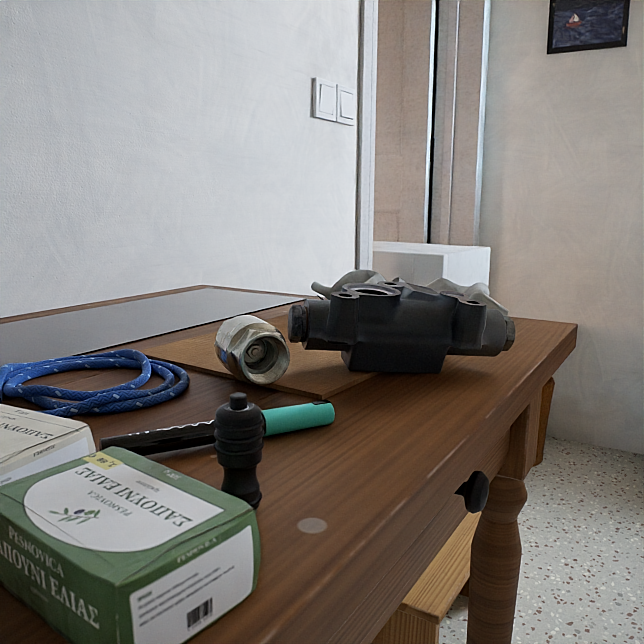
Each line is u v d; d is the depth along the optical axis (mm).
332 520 267
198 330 657
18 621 200
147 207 923
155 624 179
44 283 787
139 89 884
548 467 2064
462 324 467
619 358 2161
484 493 474
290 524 264
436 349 484
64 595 184
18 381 452
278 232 1223
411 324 474
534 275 2273
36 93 747
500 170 2275
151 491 223
